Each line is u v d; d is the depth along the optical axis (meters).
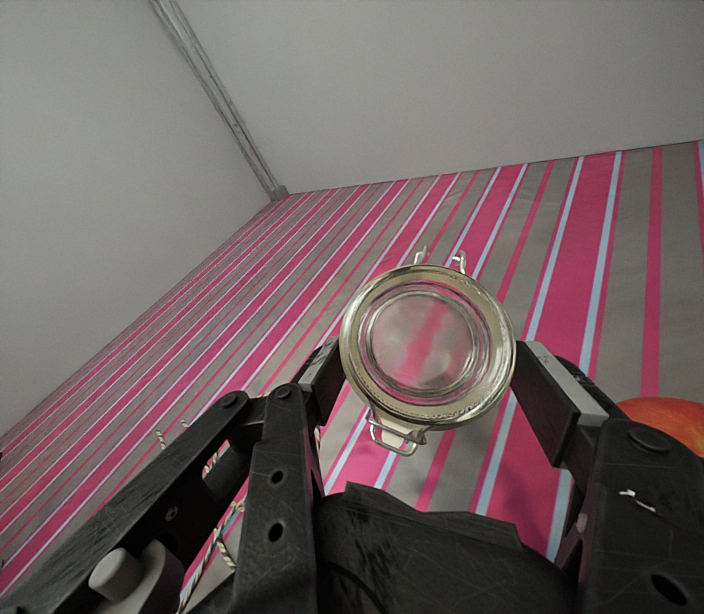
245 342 0.393
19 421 0.529
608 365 0.190
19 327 0.495
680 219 0.242
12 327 0.488
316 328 0.348
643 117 0.304
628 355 0.189
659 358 0.181
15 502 0.362
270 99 0.582
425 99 0.414
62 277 0.523
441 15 0.330
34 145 0.451
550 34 0.294
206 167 0.680
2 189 0.437
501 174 0.414
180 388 0.382
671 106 0.287
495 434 0.190
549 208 0.320
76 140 0.488
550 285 0.251
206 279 0.632
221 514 0.064
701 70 0.260
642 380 0.177
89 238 0.539
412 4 0.337
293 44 0.460
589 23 0.274
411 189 0.507
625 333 0.199
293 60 0.483
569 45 0.293
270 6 0.432
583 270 0.247
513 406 0.197
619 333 0.201
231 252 0.689
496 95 0.362
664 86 0.279
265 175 0.785
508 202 0.360
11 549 0.307
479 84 0.363
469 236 0.346
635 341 0.193
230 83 0.610
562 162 0.371
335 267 0.430
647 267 0.225
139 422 0.368
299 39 0.448
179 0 0.515
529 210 0.332
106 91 0.501
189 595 0.199
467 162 0.454
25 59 0.421
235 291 0.523
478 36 0.327
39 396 0.544
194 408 0.341
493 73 0.346
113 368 0.516
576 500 0.052
